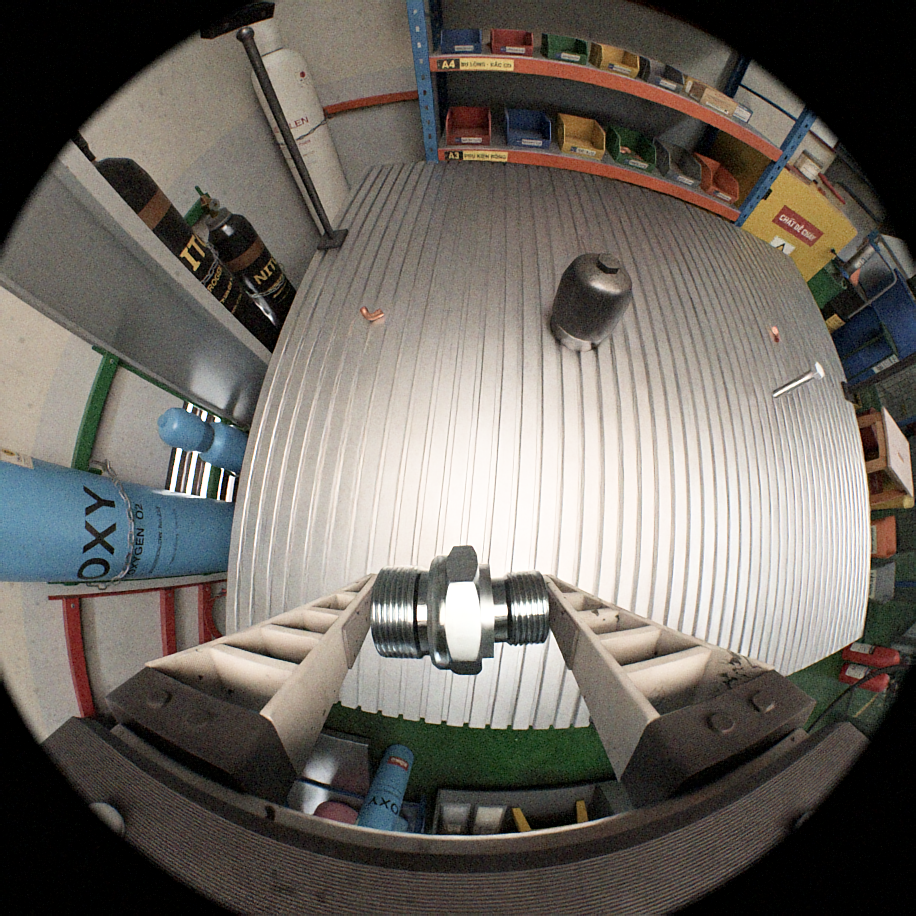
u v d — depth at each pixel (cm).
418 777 98.7
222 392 72.8
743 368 45.2
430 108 51.0
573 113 69.9
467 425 44.8
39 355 24.2
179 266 28.6
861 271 63.1
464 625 7.9
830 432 40.8
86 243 16.6
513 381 46.0
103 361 41.2
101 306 29.4
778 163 32.9
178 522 51.9
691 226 56.0
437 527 41.9
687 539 39.9
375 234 55.8
